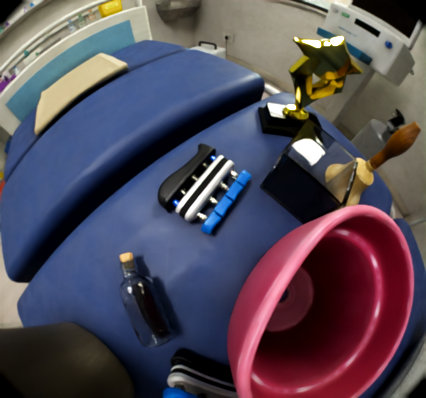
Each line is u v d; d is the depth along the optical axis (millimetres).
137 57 375
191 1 811
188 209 169
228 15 978
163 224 184
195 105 268
